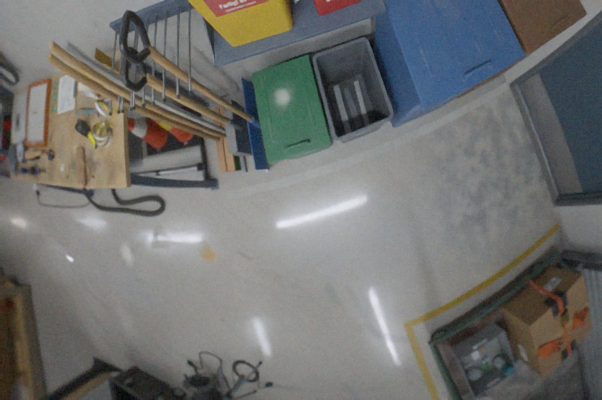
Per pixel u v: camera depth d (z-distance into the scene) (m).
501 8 1.008
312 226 1.374
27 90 0.769
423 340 0.959
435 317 1.044
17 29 0.540
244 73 1.579
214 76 1.482
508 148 1.560
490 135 1.615
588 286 0.740
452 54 0.920
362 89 1.794
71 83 0.847
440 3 1.021
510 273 1.128
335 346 0.960
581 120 1.161
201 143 1.556
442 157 1.568
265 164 1.379
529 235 1.241
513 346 0.705
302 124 1.209
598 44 1.015
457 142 1.609
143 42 0.583
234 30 0.791
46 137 0.671
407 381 0.776
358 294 1.159
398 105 1.295
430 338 0.936
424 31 0.965
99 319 0.608
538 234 1.230
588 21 1.008
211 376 0.651
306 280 1.200
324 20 0.928
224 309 1.032
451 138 1.624
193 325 0.908
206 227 1.313
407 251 1.290
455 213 1.387
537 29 0.958
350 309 1.106
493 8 1.008
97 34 0.839
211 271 1.163
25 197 0.886
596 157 1.023
